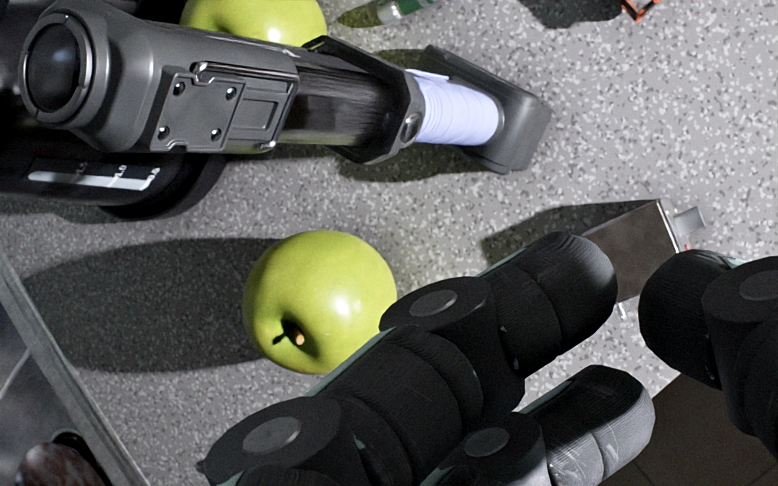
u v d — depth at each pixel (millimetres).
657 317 171
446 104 461
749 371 139
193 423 714
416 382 146
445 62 555
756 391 136
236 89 296
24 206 802
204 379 705
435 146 593
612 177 537
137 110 269
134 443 750
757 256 497
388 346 152
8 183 560
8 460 1113
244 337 682
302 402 144
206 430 708
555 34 548
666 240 494
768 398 132
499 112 519
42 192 593
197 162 668
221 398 698
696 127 509
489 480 162
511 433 172
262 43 365
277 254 558
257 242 670
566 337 165
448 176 590
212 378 701
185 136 287
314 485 124
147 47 266
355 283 549
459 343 155
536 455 166
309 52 393
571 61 544
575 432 171
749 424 145
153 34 272
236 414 691
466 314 154
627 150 531
